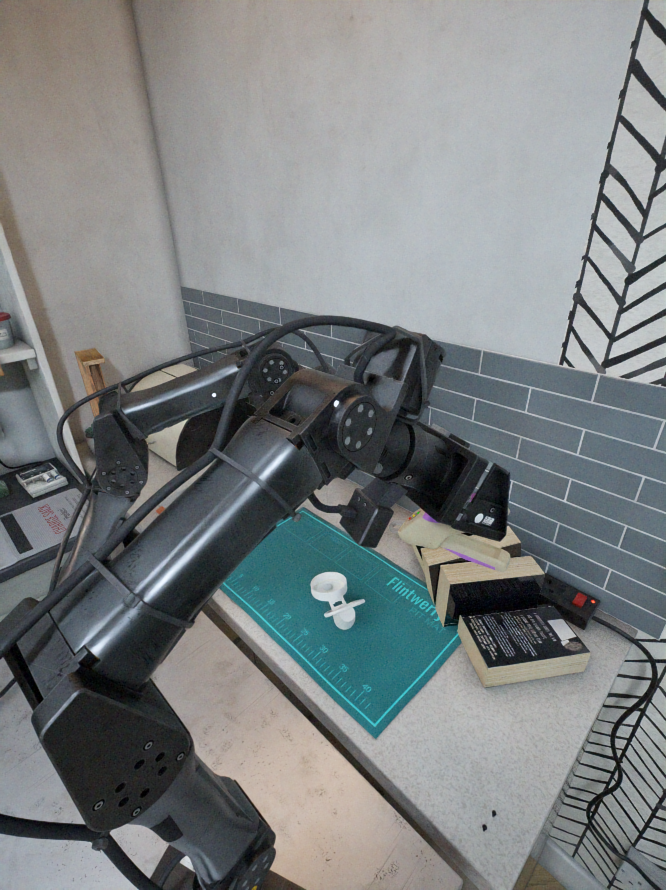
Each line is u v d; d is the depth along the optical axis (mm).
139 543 278
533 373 783
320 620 838
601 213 639
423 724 672
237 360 616
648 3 538
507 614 789
